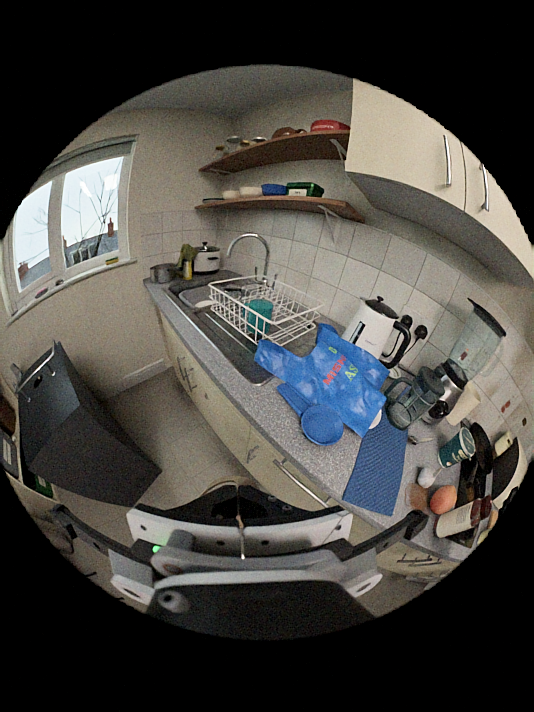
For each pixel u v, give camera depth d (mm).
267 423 351
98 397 1034
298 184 437
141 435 995
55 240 321
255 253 965
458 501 132
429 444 313
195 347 501
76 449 281
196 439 1092
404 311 500
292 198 448
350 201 476
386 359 609
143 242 801
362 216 479
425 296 437
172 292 865
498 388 224
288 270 855
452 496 123
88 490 294
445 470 235
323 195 535
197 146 530
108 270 724
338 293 713
